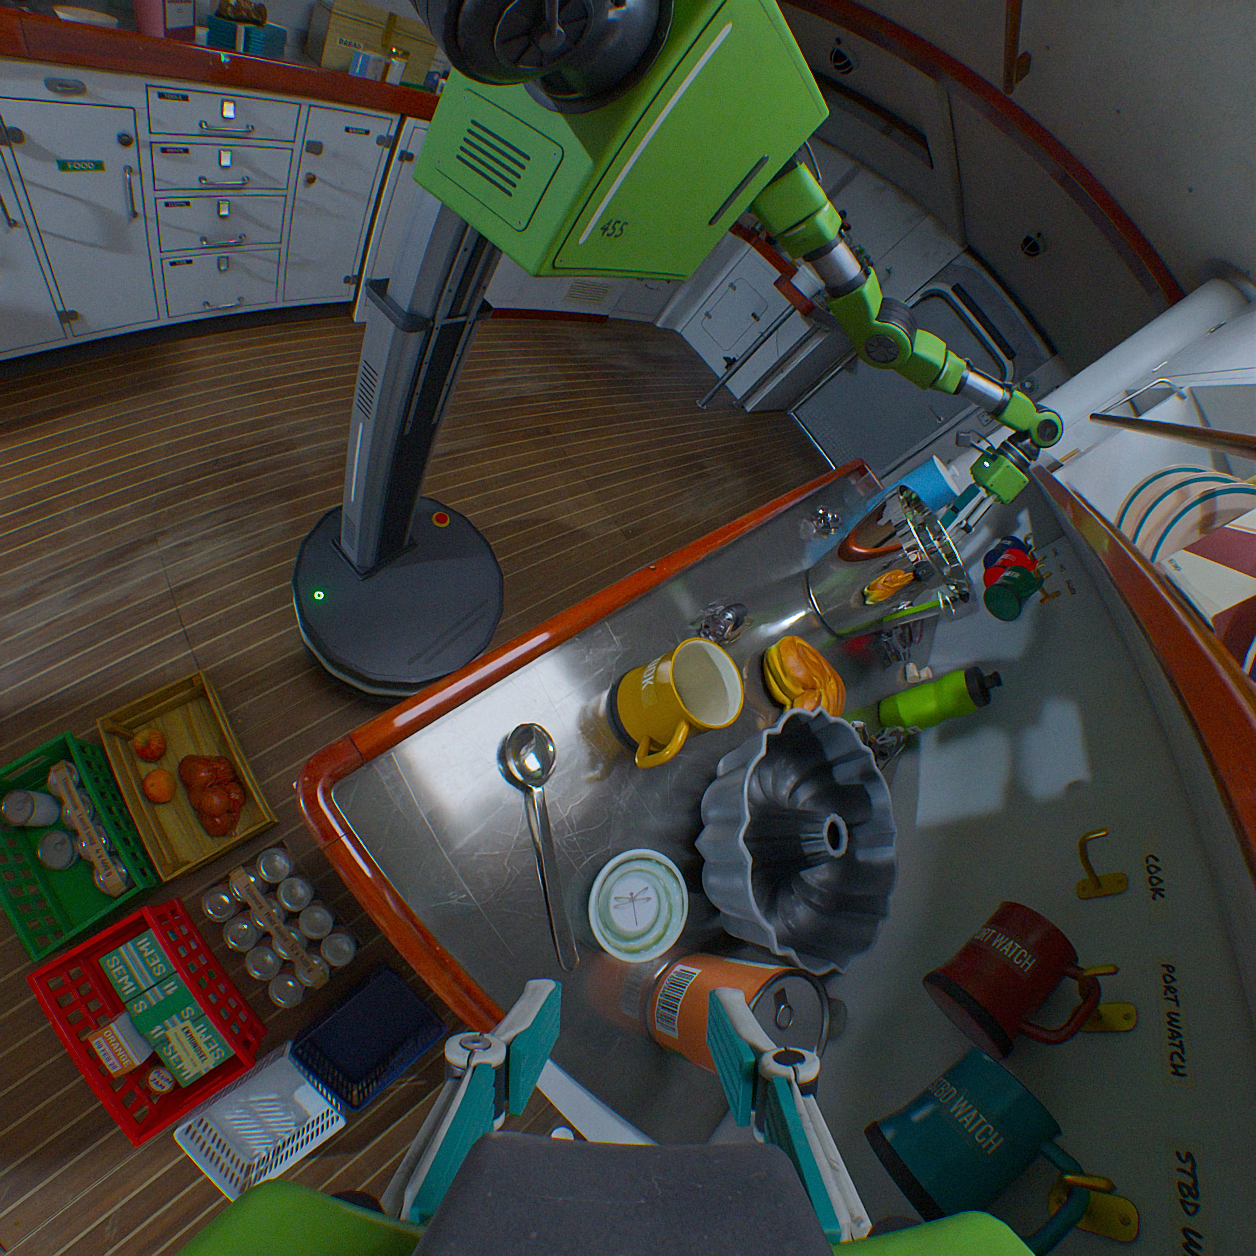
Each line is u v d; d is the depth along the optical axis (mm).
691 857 403
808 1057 88
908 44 700
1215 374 351
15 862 369
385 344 499
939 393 2925
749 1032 106
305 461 1196
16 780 416
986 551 1052
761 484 2764
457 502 1475
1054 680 541
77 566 676
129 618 741
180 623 826
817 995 277
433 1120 60
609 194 259
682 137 241
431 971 222
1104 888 248
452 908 276
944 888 395
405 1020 753
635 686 409
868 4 666
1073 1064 156
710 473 2467
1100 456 548
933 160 1374
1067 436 808
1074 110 499
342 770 251
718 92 210
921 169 1687
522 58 137
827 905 437
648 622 502
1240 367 301
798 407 3663
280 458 1147
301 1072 510
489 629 1077
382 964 779
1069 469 593
